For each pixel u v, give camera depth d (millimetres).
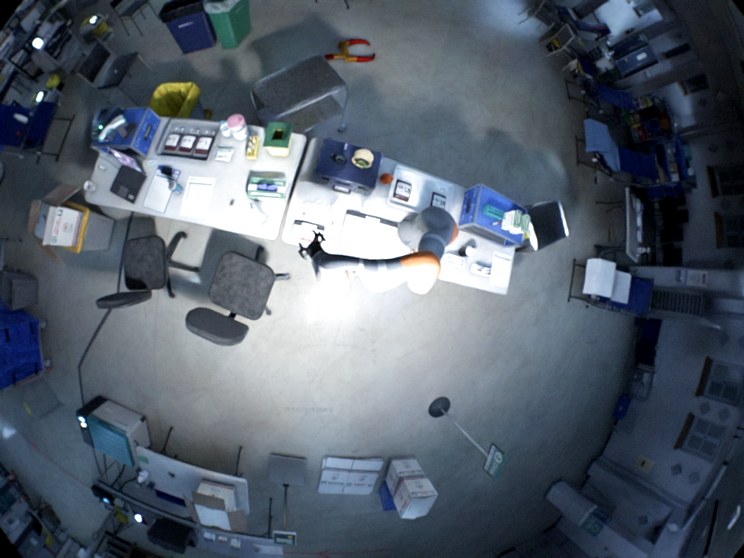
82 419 1142
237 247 2067
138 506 1106
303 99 1419
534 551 3593
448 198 1745
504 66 2773
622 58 3943
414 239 1568
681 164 2757
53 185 1234
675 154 2726
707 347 2425
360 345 2413
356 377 2420
